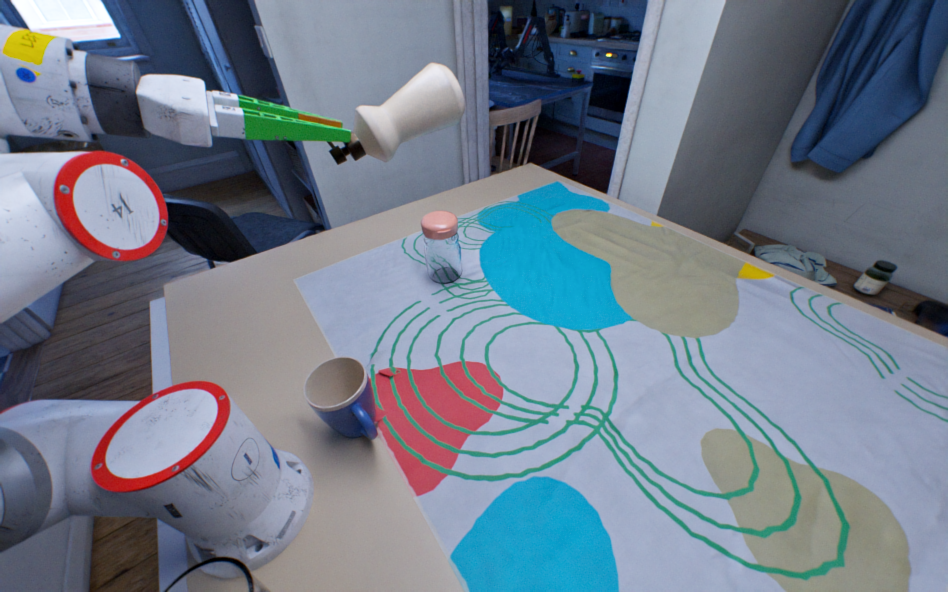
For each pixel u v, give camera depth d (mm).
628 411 587
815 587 413
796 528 456
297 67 1264
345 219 1657
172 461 334
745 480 501
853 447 530
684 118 957
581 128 3042
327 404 567
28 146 2757
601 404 599
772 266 857
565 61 3742
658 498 489
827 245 1465
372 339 729
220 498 374
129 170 281
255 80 2176
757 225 1636
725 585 417
